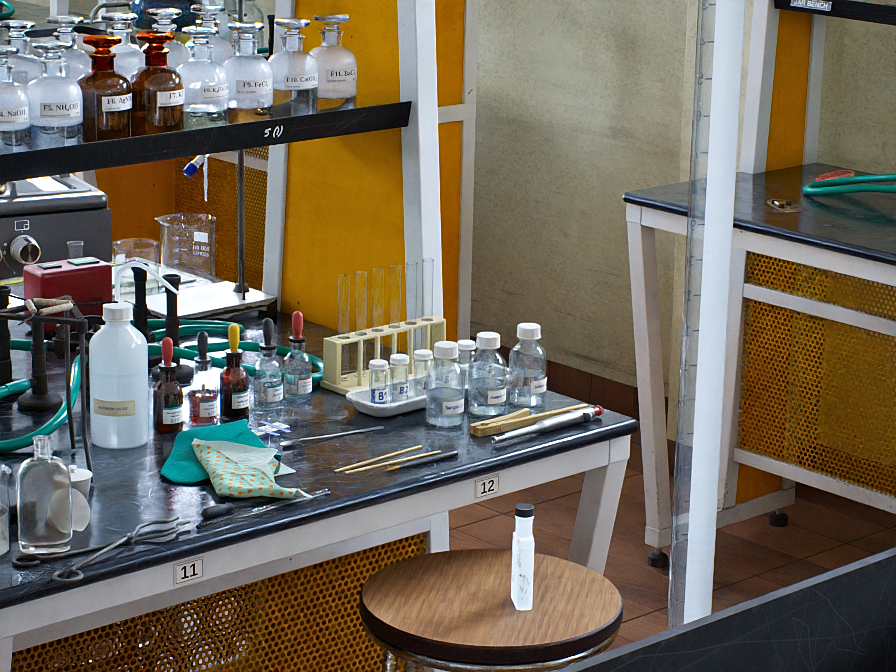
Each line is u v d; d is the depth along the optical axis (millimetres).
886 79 5055
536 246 5969
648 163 5626
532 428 3022
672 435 5373
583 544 3180
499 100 5982
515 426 3052
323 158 3477
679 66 5499
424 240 3332
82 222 4147
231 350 3068
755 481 4986
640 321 4635
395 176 3360
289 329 3509
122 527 2665
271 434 3008
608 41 5659
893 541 5001
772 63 4714
